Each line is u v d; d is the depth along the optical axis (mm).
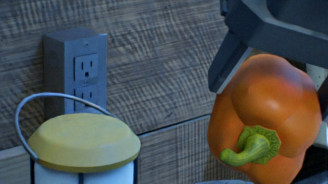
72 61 974
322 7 487
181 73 1165
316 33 500
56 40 973
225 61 540
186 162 1227
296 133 538
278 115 531
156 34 1113
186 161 1226
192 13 1145
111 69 1079
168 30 1125
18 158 993
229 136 548
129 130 755
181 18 1134
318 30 500
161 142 1180
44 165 722
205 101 1214
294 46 506
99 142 723
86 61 985
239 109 538
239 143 550
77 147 715
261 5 498
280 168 550
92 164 712
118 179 736
